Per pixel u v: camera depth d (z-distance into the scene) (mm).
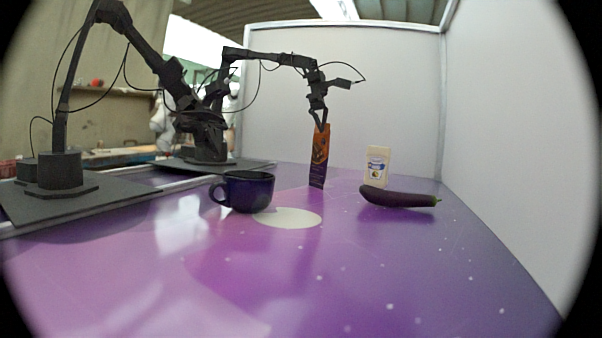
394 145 1338
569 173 225
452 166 1012
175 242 394
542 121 311
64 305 179
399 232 513
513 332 179
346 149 1418
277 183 920
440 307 257
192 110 643
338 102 1405
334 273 348
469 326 212
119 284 252
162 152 1891
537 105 326
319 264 373
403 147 1324
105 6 442
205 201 637
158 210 530
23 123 1359
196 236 429
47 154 421
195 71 4721
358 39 1334
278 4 4192
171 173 939
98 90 1933
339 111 1409
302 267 361
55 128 423
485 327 203
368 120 1367
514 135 433
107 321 185
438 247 435
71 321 162
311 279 330
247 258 374
